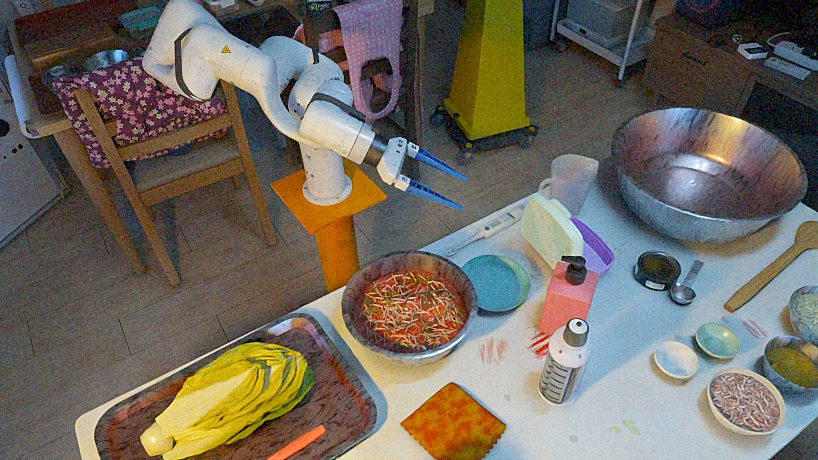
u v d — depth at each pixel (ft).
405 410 3.261
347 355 3.527
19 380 6.232
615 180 4.594
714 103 8.339
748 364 3.400
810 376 3.198
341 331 3.652
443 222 7.763
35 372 6.298
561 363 2.960
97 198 6.285
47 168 6.337
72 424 5.855
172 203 8.192
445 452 3.059
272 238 7.472
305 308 3.788
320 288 7.021
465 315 3.511
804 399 3.232
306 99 3.988
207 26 3.523
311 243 7.559
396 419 3.224
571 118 9.368
